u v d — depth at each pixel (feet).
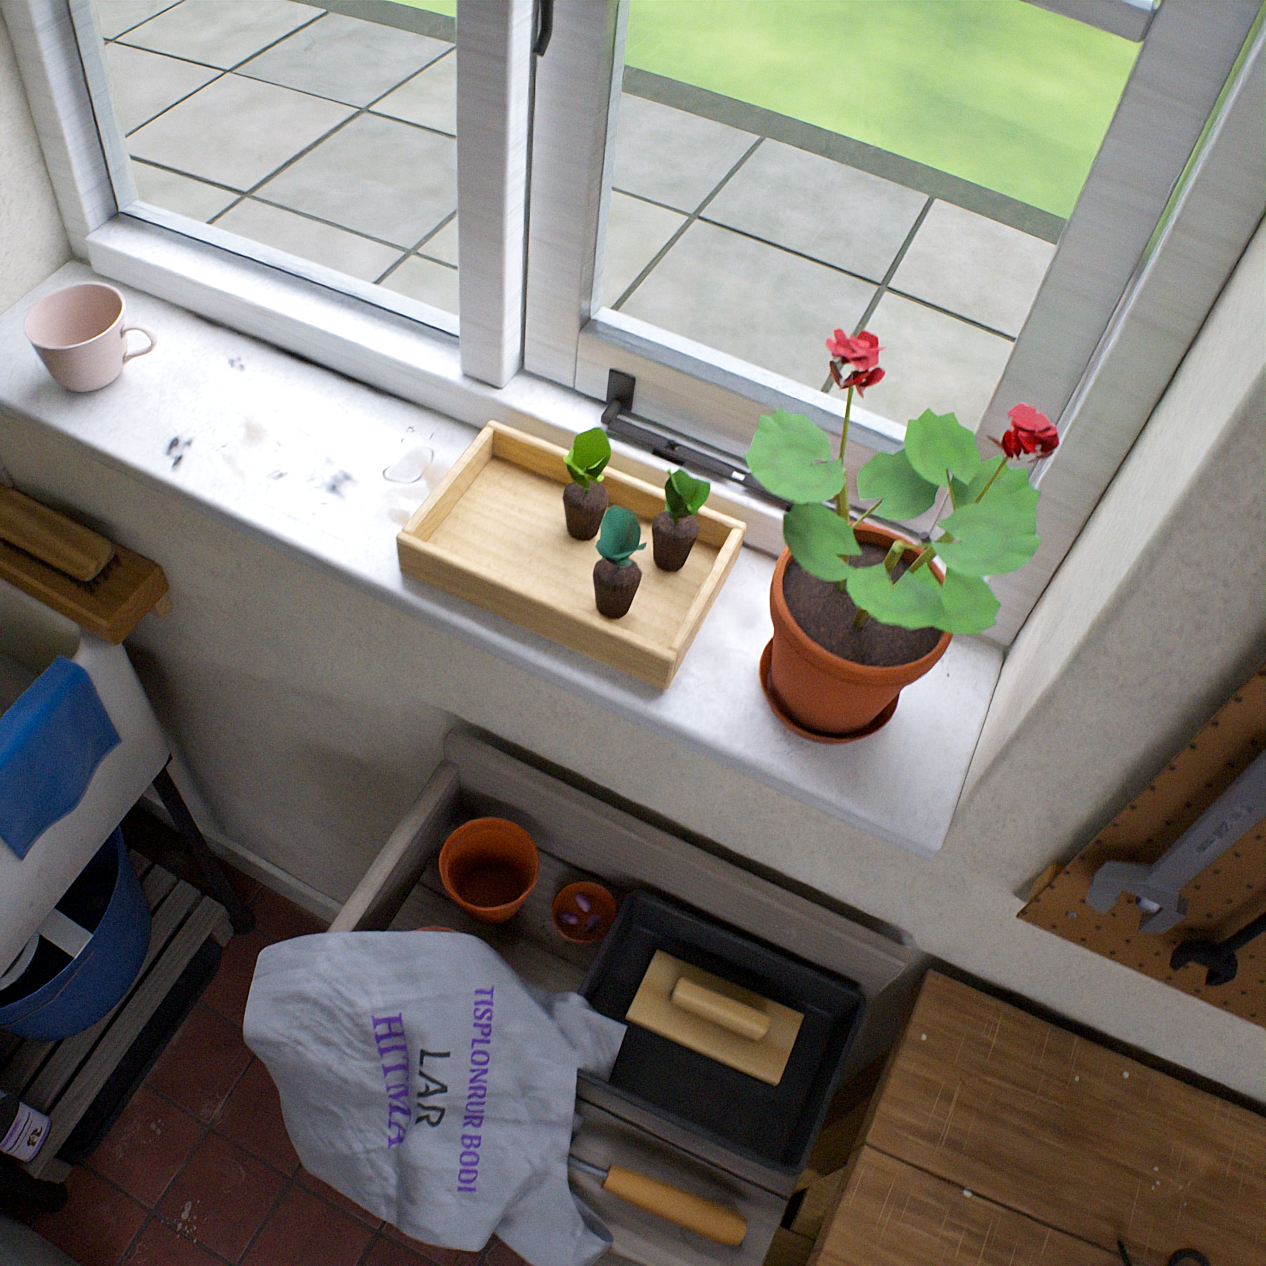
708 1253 2.789
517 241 2.697
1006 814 2.449
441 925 3.290
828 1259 2.517
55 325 3.080
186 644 4.006
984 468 2.345
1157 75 1.755
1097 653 1.968
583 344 2.906
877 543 2.542
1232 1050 2.745
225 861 6.028
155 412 3.082
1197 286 1.911
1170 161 1.856
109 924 4.627
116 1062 4.895
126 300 3.375
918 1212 2.599
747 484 2.865
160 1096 5.217
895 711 2.705
